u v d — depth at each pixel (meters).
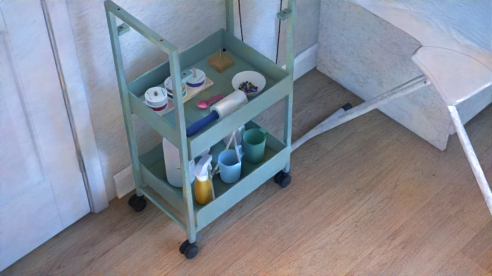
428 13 1.946
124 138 2.540
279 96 2.357
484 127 2.889
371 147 2.823
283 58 2.953
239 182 2.454
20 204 2.361
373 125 2.898
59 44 2.121
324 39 2.978
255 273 2.460
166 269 2.471
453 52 1.907
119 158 2.576
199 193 2.448
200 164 2.383
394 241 2.542
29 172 2.324
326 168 2.756
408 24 1.971
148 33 1.970
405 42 2.665
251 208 2.636
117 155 2.560
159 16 2.357
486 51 1.846
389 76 2.813
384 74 2.827
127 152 2.589
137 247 2.529
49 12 2.041
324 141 2.844
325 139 2.850
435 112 2.732
